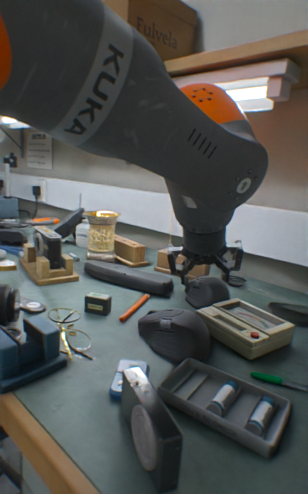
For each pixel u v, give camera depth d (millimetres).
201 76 570
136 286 660
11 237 917
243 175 381
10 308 466
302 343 495
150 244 1015
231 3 744
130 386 301
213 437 310
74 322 516
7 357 349
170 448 242
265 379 396
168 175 366
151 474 261
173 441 242
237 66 543
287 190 709
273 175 726
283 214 675
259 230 716
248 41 728
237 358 445
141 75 307
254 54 488
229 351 461
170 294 656
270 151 724
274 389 385
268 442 289
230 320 490
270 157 726
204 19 795
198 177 365
